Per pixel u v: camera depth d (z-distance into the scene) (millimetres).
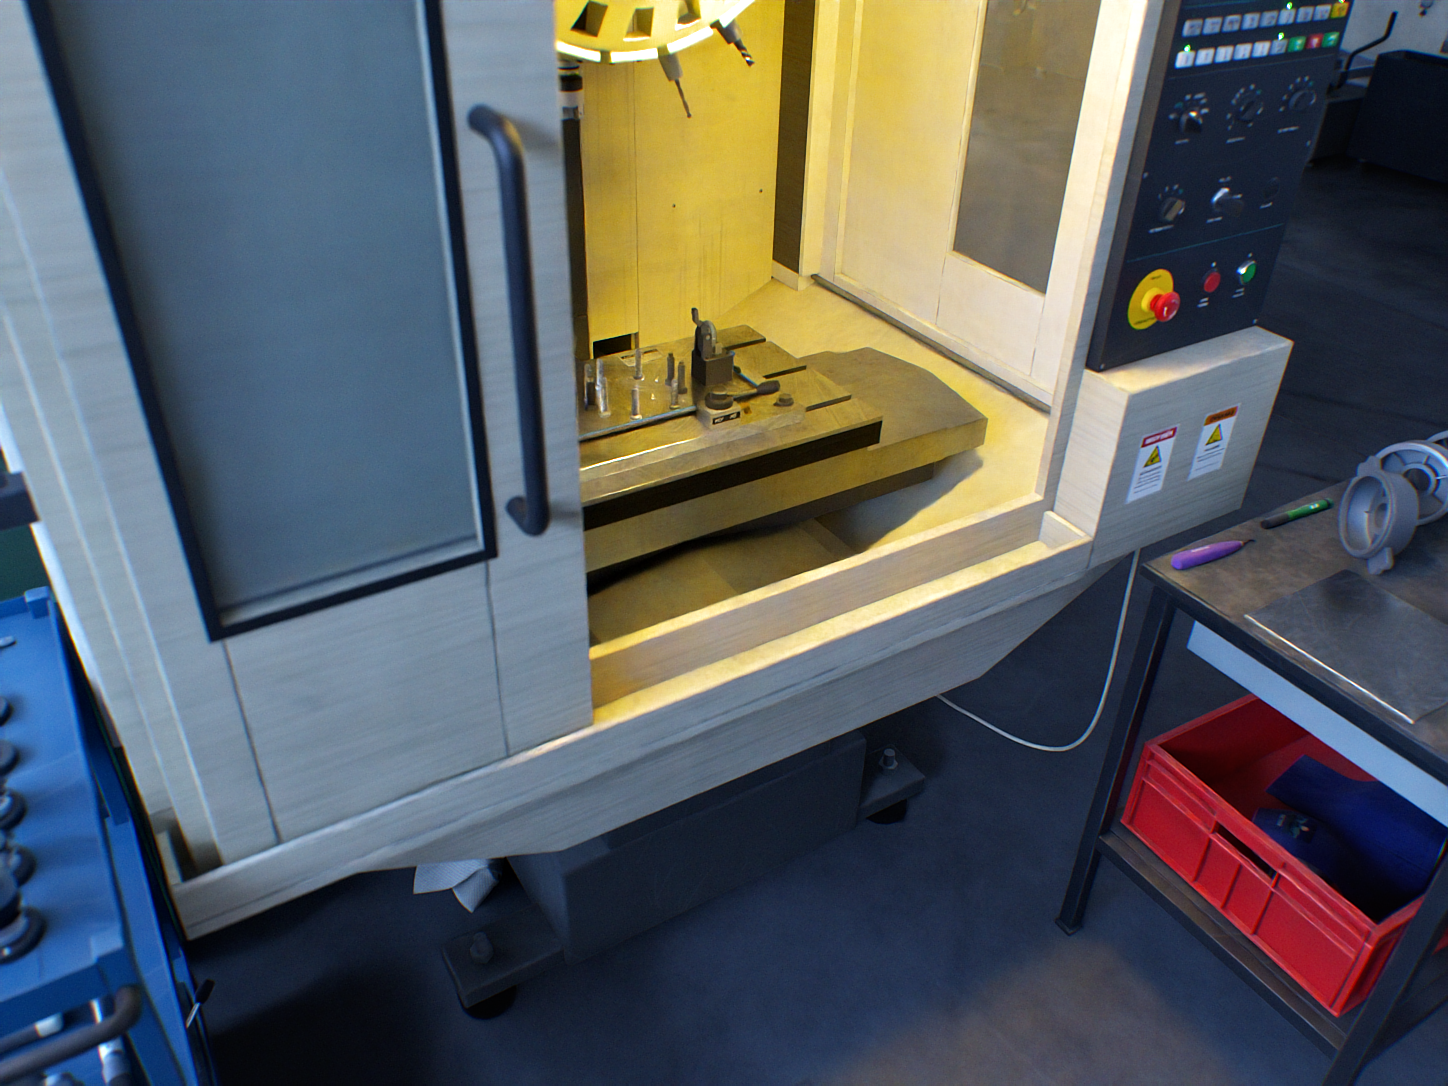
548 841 1480
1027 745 2475
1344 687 1440
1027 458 2056
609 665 1381
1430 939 1447
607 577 1730
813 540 1842
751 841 2023
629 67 2258
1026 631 1836
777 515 1858
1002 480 2039
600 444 1658
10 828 1127
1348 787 2003
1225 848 1756
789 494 1817
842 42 2322
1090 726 2349
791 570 1750
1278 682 1639
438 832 1243
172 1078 1095
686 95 2351
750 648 1502
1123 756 1839
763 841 2042
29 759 1206
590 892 1855
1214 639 1716
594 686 1385
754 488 1770
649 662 1415
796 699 1607
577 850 1836
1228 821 1735
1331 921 1629
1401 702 1413
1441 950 1761
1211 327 1649
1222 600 1585
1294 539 1716
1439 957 1751
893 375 2065
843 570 1523
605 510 1600
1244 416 1699
